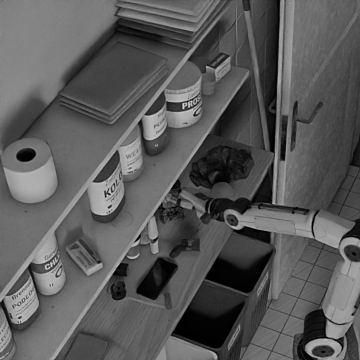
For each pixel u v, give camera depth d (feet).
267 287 11.235
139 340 8.030
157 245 8.690
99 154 6.274
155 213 9.182
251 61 11.170
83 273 6.981
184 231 8.981
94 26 7.026
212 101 8.446
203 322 11.178
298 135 10.111
